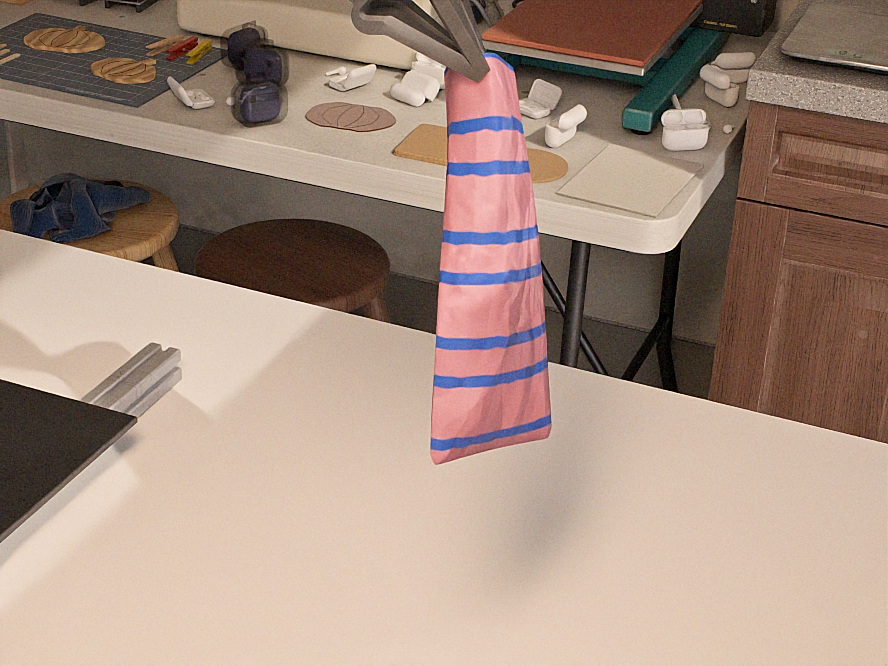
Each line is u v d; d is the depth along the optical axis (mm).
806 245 2079
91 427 1219
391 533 1177
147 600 1101
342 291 2327
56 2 2502
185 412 1310
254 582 1122
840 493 1244
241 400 1330
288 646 1064
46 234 2456
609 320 2889
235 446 1270
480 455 1271
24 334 1411
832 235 2059
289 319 1453
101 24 2421
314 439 1282
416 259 2992
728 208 2703
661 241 1905
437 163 2008
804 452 1293
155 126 2104
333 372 1374
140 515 1185
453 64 862
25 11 2459
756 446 1298
